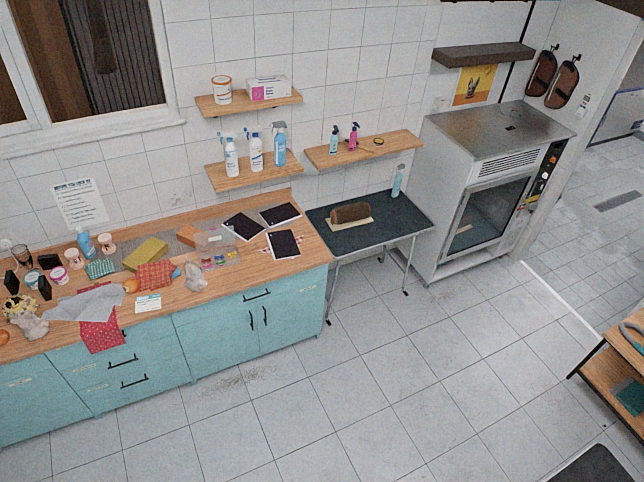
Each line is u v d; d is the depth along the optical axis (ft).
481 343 9.711
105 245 7.006
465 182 8.274
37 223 6.550
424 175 9.448
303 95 7.267
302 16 6.303
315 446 7.788
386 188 9.978
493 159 8.158
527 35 8.659
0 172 5.753
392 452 7.781
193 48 5.903
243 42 6.173
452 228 9.079
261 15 6.019
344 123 8.094
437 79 8.380
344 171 8.968
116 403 7.616
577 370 8.768
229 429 7.916
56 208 6.541
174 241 7.459
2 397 6.142
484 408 8.520
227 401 8.329
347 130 8.246
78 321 6.096
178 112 6.590
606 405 8.645
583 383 9.031
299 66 6.858
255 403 8.340
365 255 11.475
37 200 6.301
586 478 5.142
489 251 11.347
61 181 6.291
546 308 10.596
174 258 7.165
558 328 10.140
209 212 7.976
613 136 17.410
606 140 17.623
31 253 6.781
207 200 7.844
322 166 7.699
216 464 7.423
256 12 5.958
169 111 6.504
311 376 8.861
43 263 6.655
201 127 6.800
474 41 8.132
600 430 8.222
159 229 7.667
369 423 8.179
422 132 9.088
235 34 6.039
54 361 6.153
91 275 6.664
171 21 5.524
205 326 7.267
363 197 9.506
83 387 6.874
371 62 7.428
